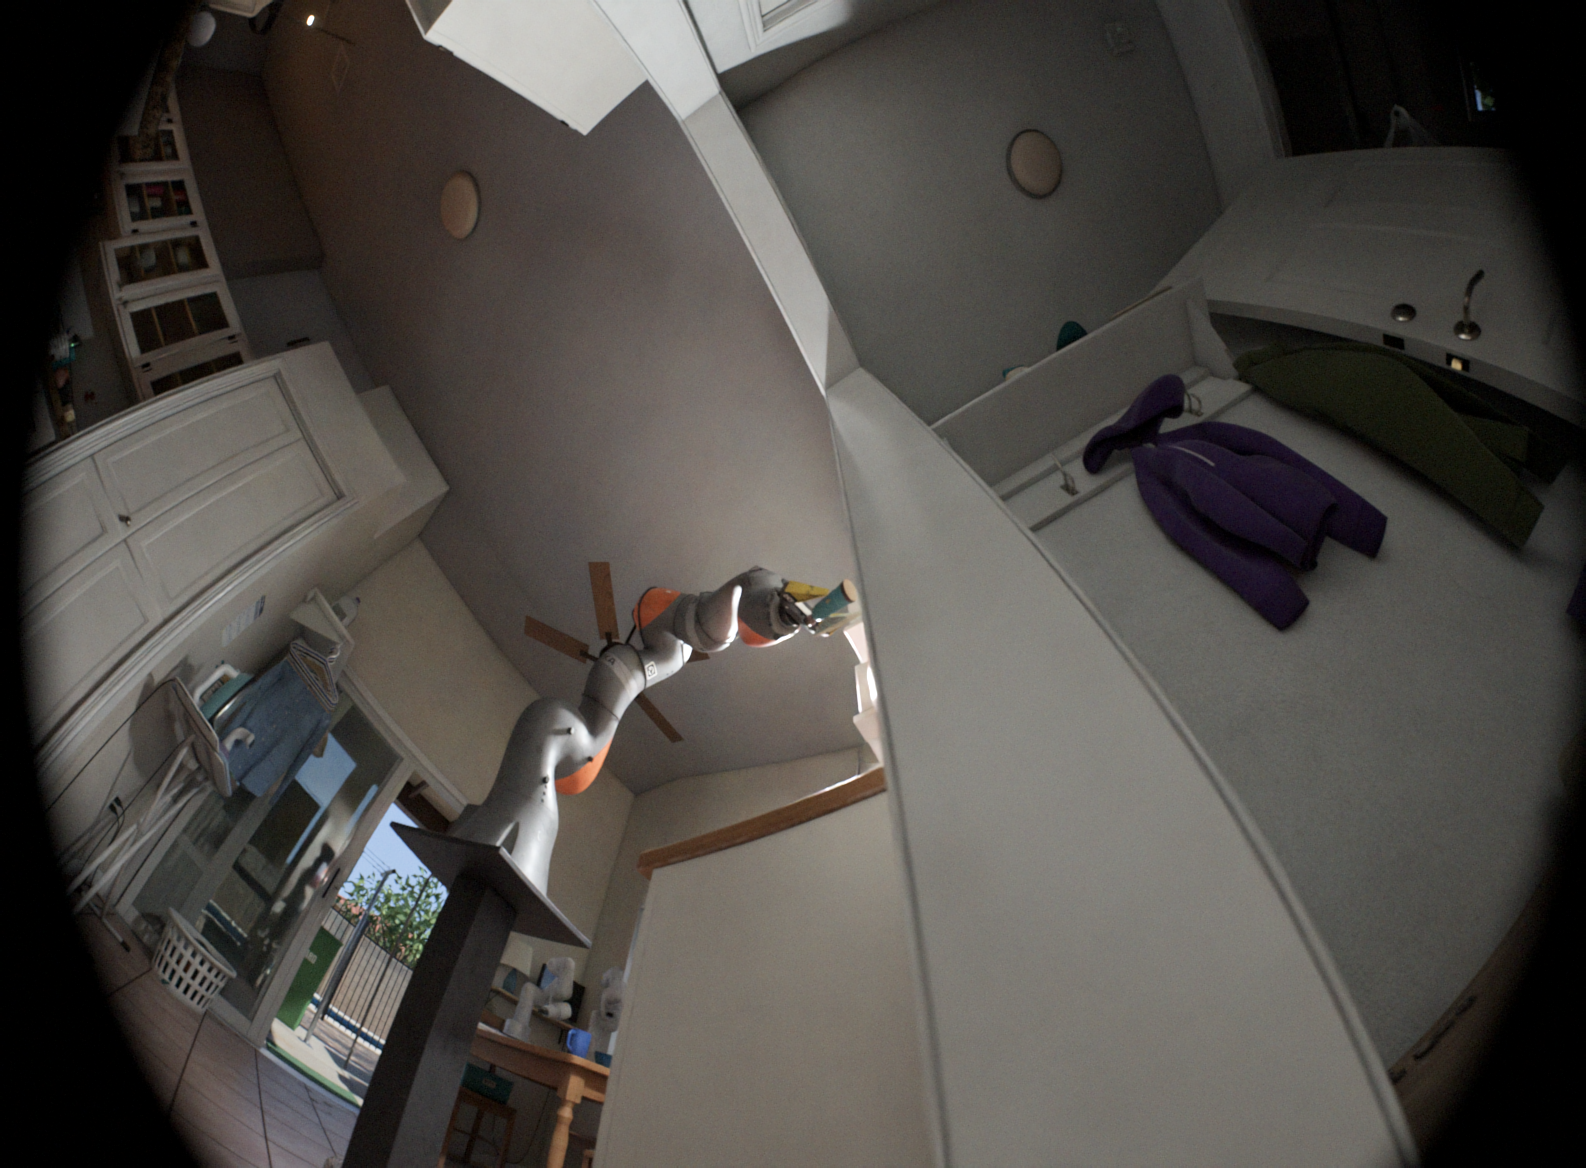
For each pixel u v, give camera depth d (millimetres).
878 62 1156
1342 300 482
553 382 2128
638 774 4080
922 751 230
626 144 1444
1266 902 85
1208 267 945
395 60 1106
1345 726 288
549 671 3503
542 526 2710
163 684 469
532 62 629
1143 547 706
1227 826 111
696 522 2427
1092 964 112
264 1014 666
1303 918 73
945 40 1097
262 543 1002
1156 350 951
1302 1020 52
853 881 370
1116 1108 73
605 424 2210
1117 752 163
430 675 2652
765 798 3296
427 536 2909
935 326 1612
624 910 3086
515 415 2286
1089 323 1565
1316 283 564
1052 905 137
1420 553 282
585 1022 2347
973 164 1321
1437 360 269
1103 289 1495
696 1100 261
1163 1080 71
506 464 2497
